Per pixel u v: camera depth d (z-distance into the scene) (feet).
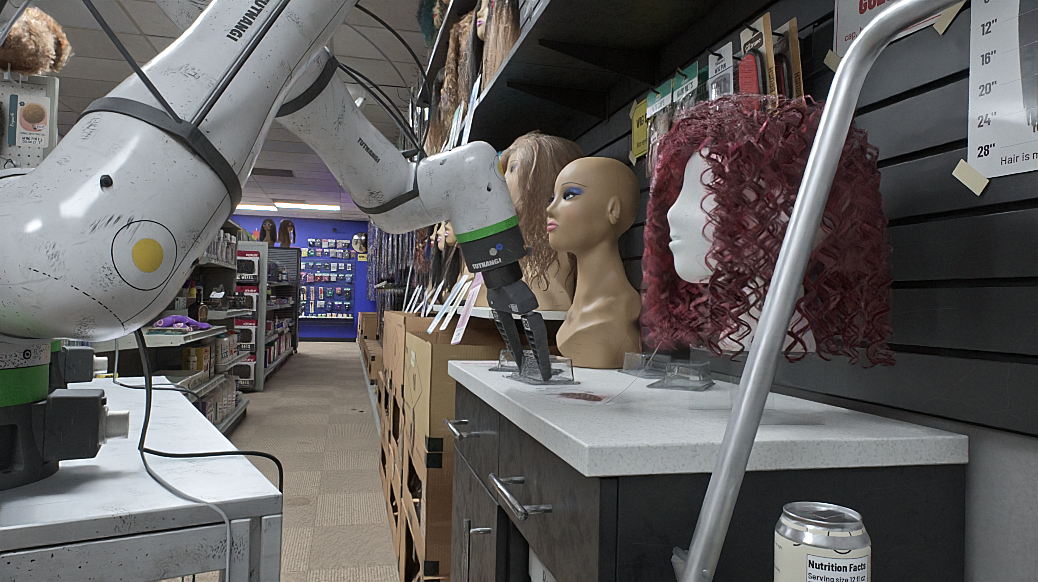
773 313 1.929
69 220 1.498
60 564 1.603
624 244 5.562
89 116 1.675
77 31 15.334
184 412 3.095
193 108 1.733
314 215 48.781
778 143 2.473
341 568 8.349
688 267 2.685
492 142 8.074
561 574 2.490
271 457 2.336
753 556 2.259
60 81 19.032
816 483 2.319
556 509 2.571
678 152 2.866
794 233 1.958
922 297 2.671
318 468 13.192
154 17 14.472
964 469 2.461
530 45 4.997
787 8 3.562
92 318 1.536
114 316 1.561
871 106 3.015
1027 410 2.248
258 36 1.831
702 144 2.507
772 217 2.391
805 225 1.950
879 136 2.914
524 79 5.762
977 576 2.479
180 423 2.830
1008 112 2.340
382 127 23.217
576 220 4.558
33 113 6.804
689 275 2.697
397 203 3.522
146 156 1.623
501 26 6.330
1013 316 2.305
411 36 15.167
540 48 5.051
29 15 6.893
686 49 4.630
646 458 2.160
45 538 1.583
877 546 2.370
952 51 2.572
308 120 3.035
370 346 27.838
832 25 3.223
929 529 2.422
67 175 1.549
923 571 2.412
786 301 1.927
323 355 38.812
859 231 2.559
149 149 1.632
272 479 12.317
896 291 2.798
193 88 1.758
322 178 33.515
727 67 3.637
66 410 1.975
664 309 2.942
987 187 2.414
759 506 2.268
